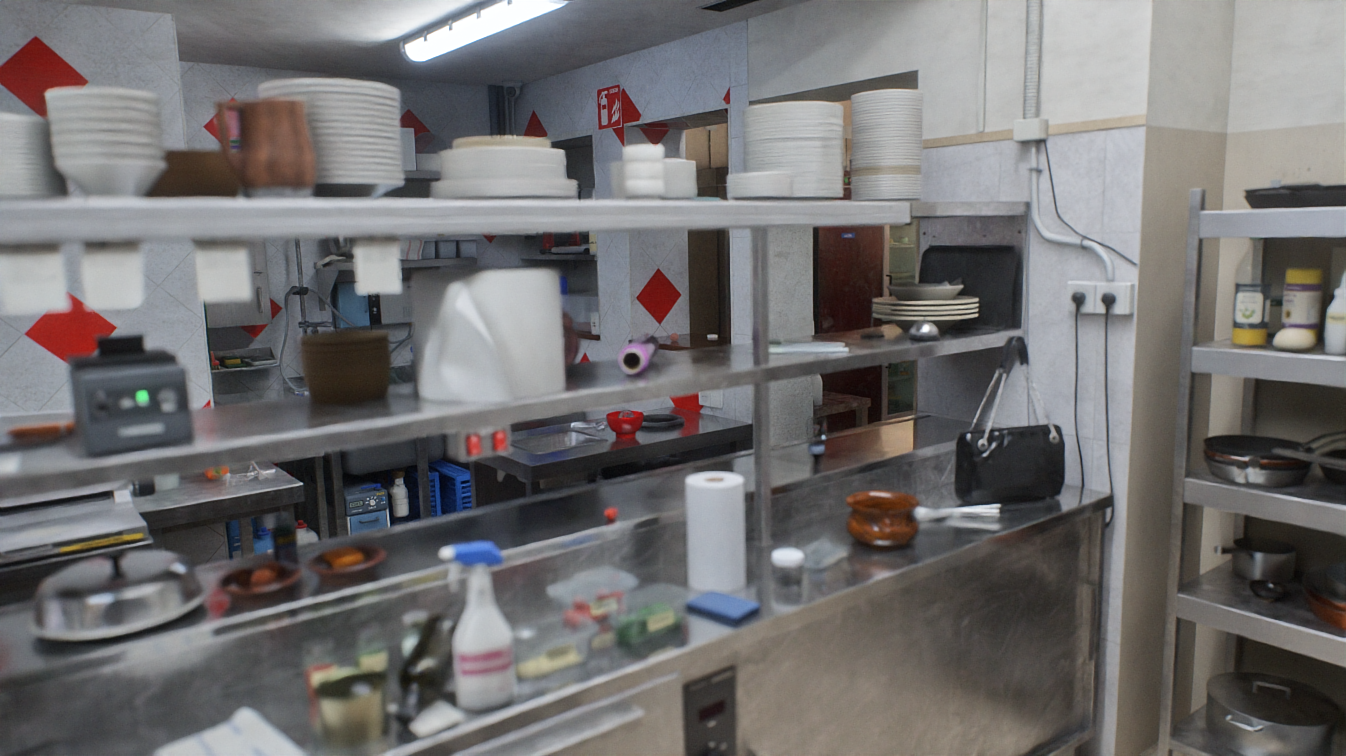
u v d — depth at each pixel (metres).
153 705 1.550
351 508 4.268
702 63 3.959
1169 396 2.798
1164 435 2.805
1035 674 2.603
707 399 4.168
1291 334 2.394
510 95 5.036
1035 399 2.902
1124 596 2.758
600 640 1.784
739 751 1.882
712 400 4.139
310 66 4.482
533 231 1.816
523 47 4.161
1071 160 2.725
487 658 1.521
